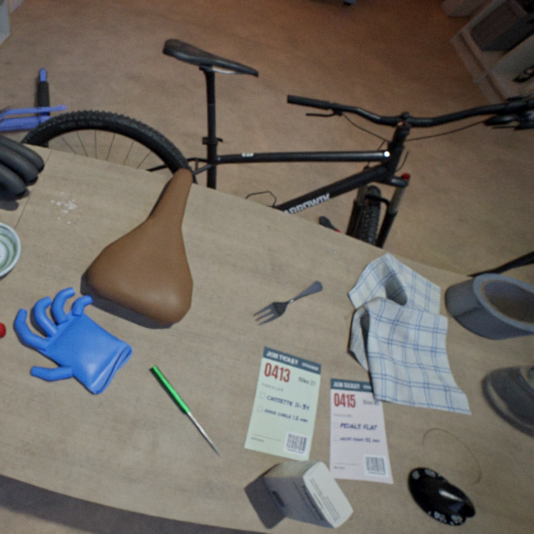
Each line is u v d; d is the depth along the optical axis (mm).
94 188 619
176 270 506
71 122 1162
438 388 463
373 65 2841
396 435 436
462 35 2998
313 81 2596
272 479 390
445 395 460
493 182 2129
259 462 428
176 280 498
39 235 574
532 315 501
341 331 513
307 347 501
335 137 2254
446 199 2042
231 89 2401
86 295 521
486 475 416
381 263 546
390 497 399
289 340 506
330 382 475
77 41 2619
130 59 2508
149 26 2808
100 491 415
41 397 467
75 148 2037
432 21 3287
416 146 2295
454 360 490
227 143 2115
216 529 1204
